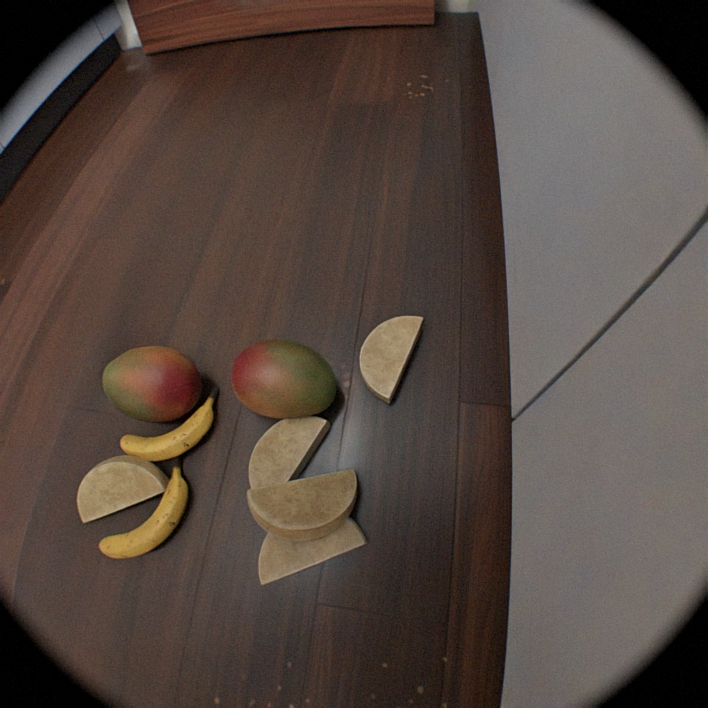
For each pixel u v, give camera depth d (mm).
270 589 449
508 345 550
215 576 461
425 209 681
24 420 592
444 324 577
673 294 146
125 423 568
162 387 487
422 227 664
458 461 490
